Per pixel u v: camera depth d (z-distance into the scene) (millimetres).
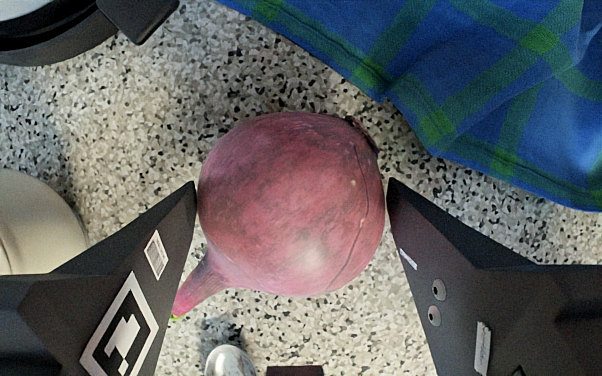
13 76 171
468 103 139
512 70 133
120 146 172
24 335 51
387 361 176
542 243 170
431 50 160
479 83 137
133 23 127
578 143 161
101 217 175
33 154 173
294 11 163
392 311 174
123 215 174
